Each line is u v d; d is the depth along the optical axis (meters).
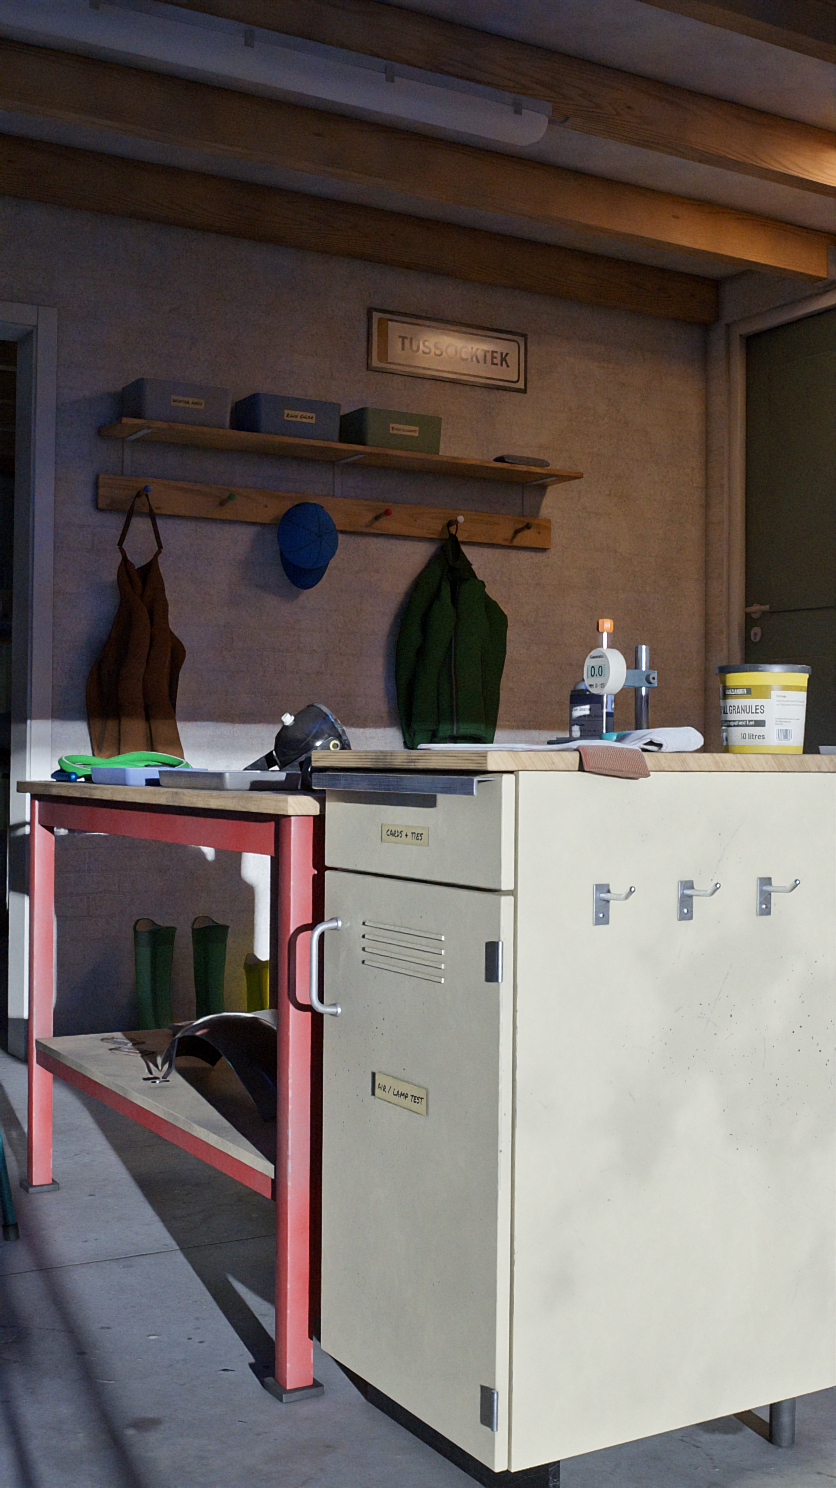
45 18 3.119
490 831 1.713
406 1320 1.855
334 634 4.882
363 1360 1.945
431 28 3.596
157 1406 2.054
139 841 4.562
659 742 1.808
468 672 4.981
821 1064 1.924
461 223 5.016
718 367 5.574
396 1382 1.873
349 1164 1.982
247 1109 2.474
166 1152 3.396
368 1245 1.937
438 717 4.947
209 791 2.296
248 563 4.737
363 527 4.910
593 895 1.751
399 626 4.997
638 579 5.475
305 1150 2.101
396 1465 1.888
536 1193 1.712
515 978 1.704
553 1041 1.724
